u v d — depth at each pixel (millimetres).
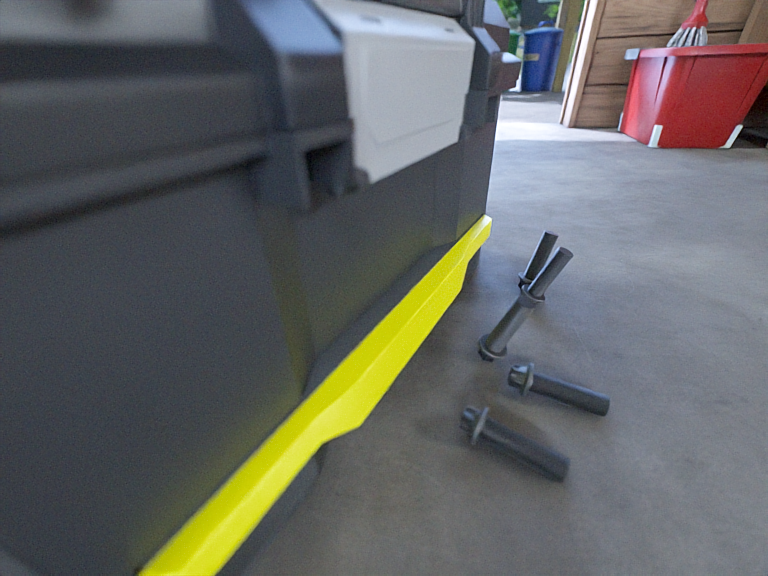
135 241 97
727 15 1098
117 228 93
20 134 63
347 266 216
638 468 228
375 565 189
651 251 481
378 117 156
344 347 224
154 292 105
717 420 256
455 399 280
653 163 871
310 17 111
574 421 260
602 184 741
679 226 547
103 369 99
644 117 1056
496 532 200
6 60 64
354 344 226
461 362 315
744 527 198
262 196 126
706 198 649
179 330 116
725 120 937
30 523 93
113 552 116
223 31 100
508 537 198
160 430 119
